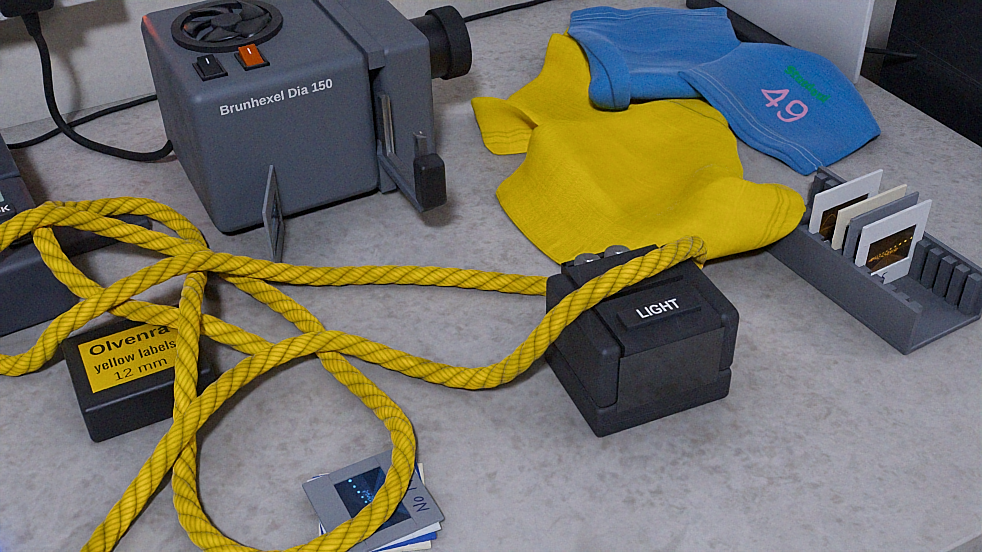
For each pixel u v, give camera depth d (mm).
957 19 761
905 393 560
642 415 542
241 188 657
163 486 525
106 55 807
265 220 619
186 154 686
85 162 758
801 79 776
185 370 540
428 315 619
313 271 633
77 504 517
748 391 564
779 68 783
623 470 525
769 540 490
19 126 799
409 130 690
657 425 547
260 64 634
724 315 525
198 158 643
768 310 614
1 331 609
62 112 815
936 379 568
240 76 627
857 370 574
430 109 690
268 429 552
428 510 499
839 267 604
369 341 580
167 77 658
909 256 620
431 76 734
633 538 493
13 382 585
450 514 507
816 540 489
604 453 534
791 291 627
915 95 817
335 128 664
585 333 519
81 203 659
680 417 551
